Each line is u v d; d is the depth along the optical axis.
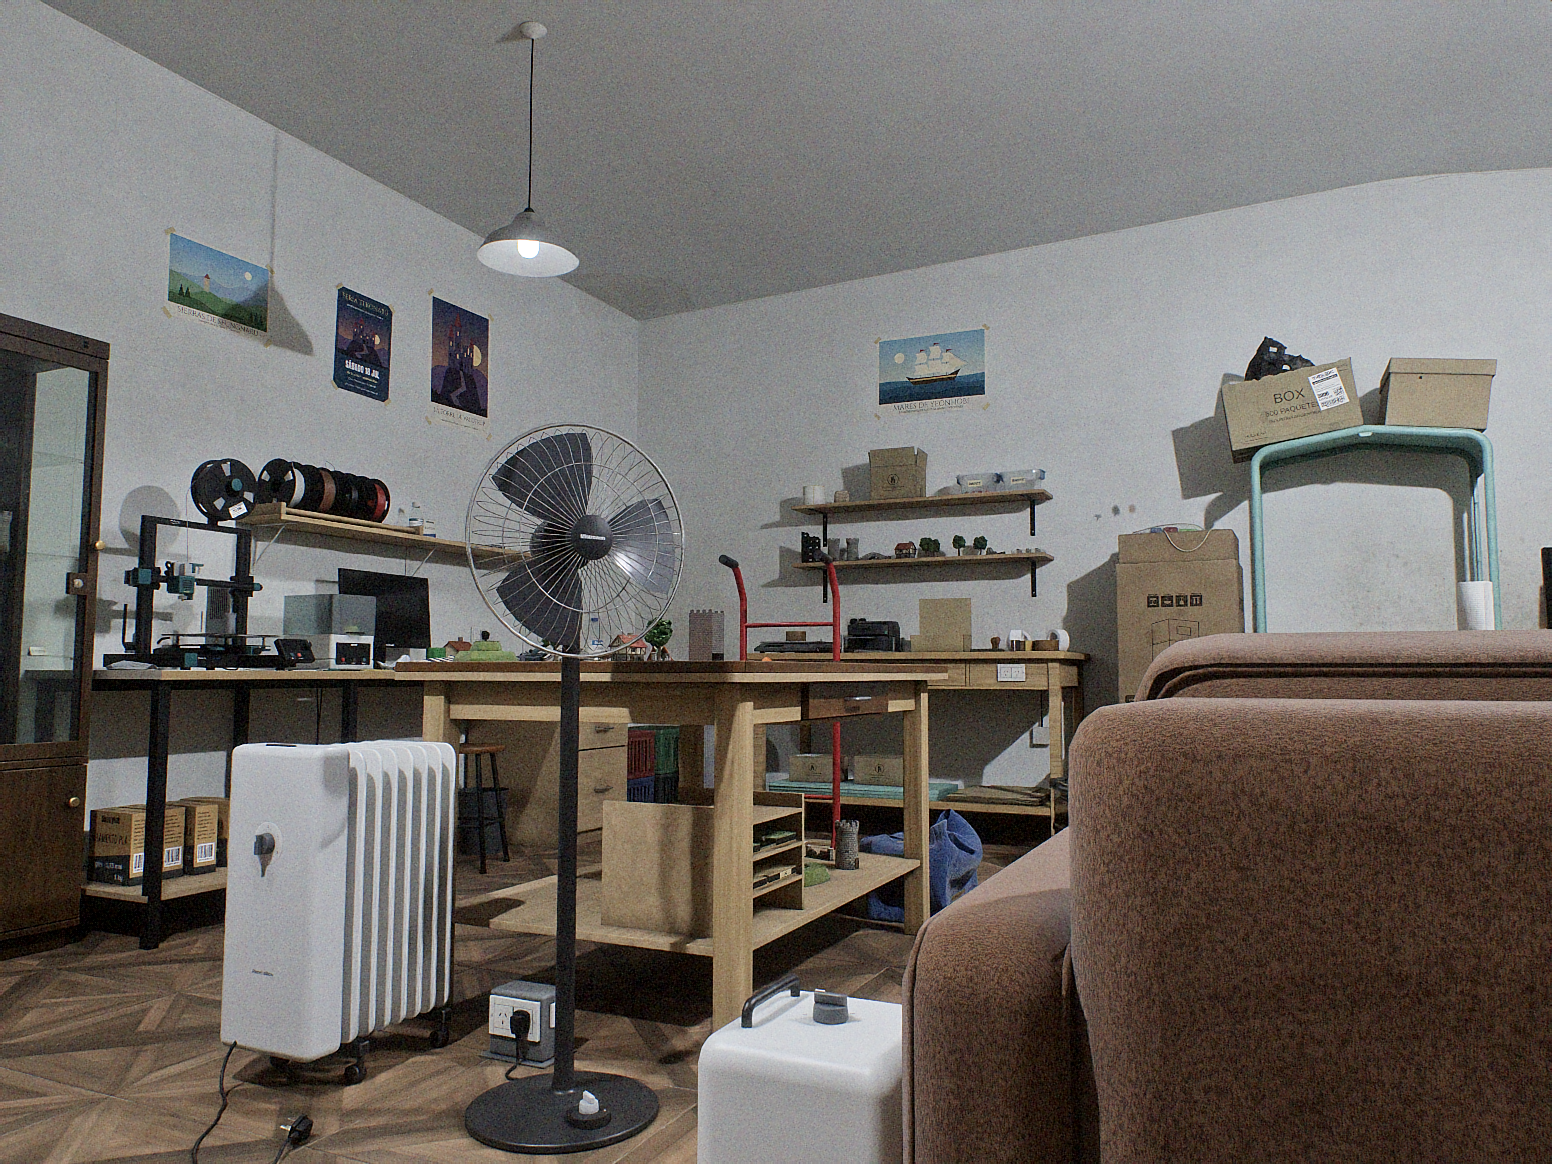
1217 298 5.069
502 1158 1.711
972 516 5.494
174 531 3.732
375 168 4.510
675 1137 1.790
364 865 2.078
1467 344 4.624
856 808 5.633
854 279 5.862
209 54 3.685
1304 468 4.858
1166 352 5.149
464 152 4.392
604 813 2.366
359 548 4.469
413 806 2.192
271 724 4.059
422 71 3.813
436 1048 2.210
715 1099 1.084
